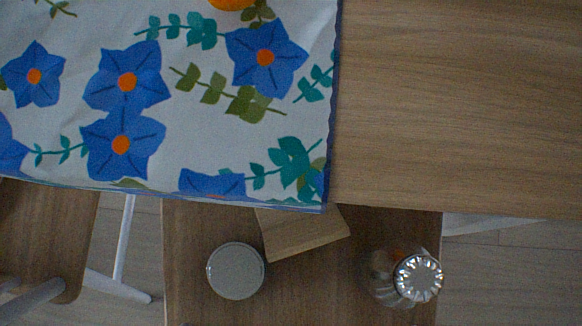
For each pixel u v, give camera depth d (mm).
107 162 594
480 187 582
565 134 587
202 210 884
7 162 600
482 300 1287
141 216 1343
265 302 860
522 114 592
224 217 881
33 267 878
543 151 585
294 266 867
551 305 1278
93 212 895
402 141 592
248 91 604
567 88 594
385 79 602
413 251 634
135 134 601
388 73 603
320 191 584
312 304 857
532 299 1282
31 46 621
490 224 872
